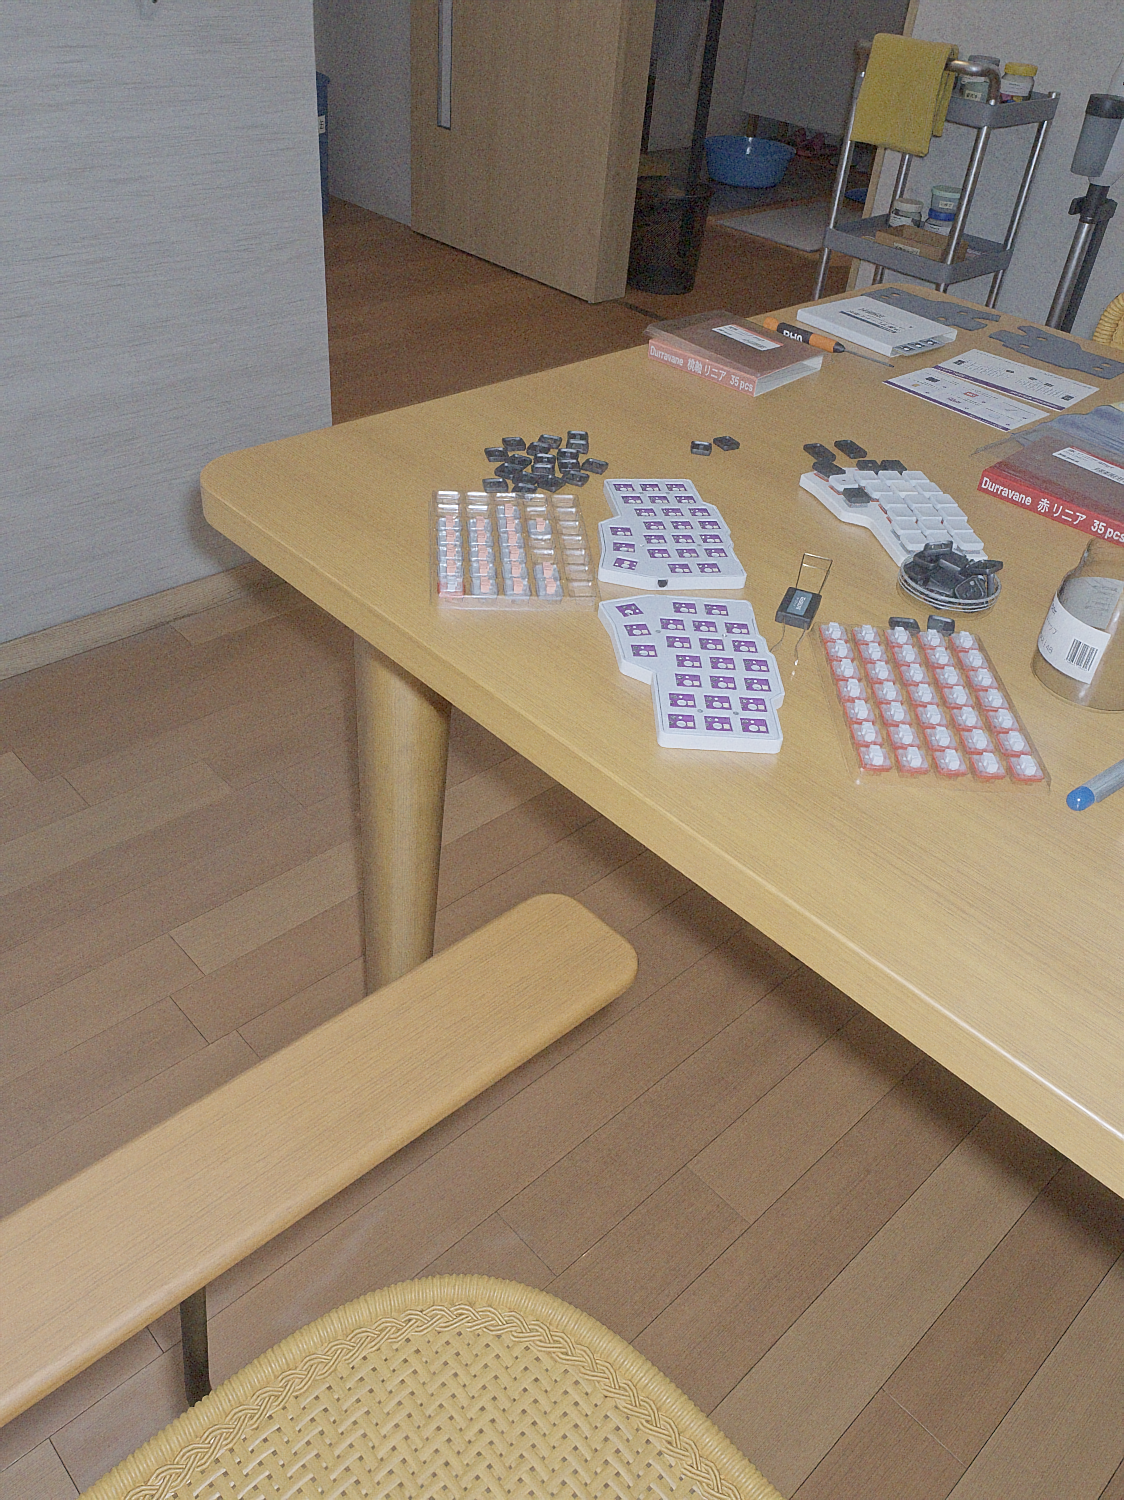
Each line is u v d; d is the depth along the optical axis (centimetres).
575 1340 65.0
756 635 67.2
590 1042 133.6
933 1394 105.6
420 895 103.8
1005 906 52.3
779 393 100.5
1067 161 240.7
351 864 153.4
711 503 82.4
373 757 94.1
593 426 91.6
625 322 336.7
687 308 351.5
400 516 77.2
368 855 102.0
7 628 176.1
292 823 158.7
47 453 166.9
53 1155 117.4
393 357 300.2
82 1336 44.5
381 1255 111.8
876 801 57.4
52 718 172.6
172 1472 58.0
